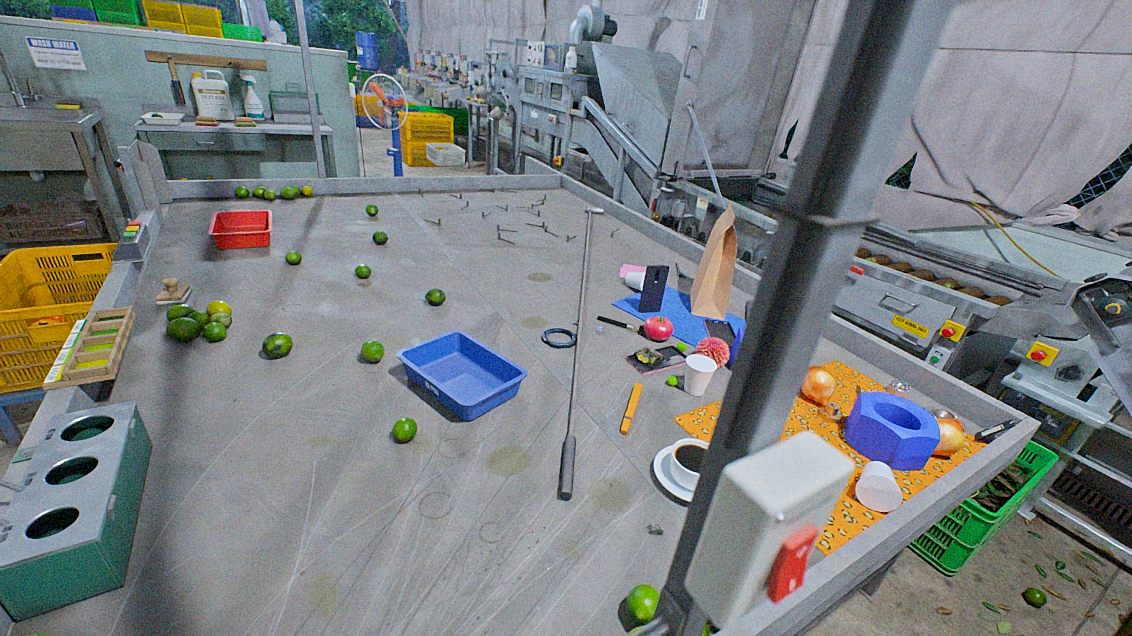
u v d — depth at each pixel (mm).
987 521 1503
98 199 2679
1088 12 2534
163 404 970
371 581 699
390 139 7740
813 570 712
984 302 1934
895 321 2187
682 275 1896
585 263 1846
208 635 615
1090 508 2000
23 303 1905
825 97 211
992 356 2394
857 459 1043
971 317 1956
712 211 3072
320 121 3346
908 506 845
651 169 3411
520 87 4882
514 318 1442
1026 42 2773
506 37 8129
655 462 942
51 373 894
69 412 845
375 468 883
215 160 3285
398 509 811
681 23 4893
